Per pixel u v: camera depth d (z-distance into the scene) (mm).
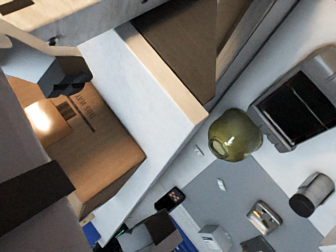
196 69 280
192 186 1182
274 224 891
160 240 125
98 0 234
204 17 306
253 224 949
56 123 357
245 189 917
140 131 350
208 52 291
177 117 271
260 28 497
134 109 331
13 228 78
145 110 312
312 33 527
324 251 649
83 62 147
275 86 591
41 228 87
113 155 362
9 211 79
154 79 269
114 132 372
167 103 272
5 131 94
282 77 575
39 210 86
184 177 1200
